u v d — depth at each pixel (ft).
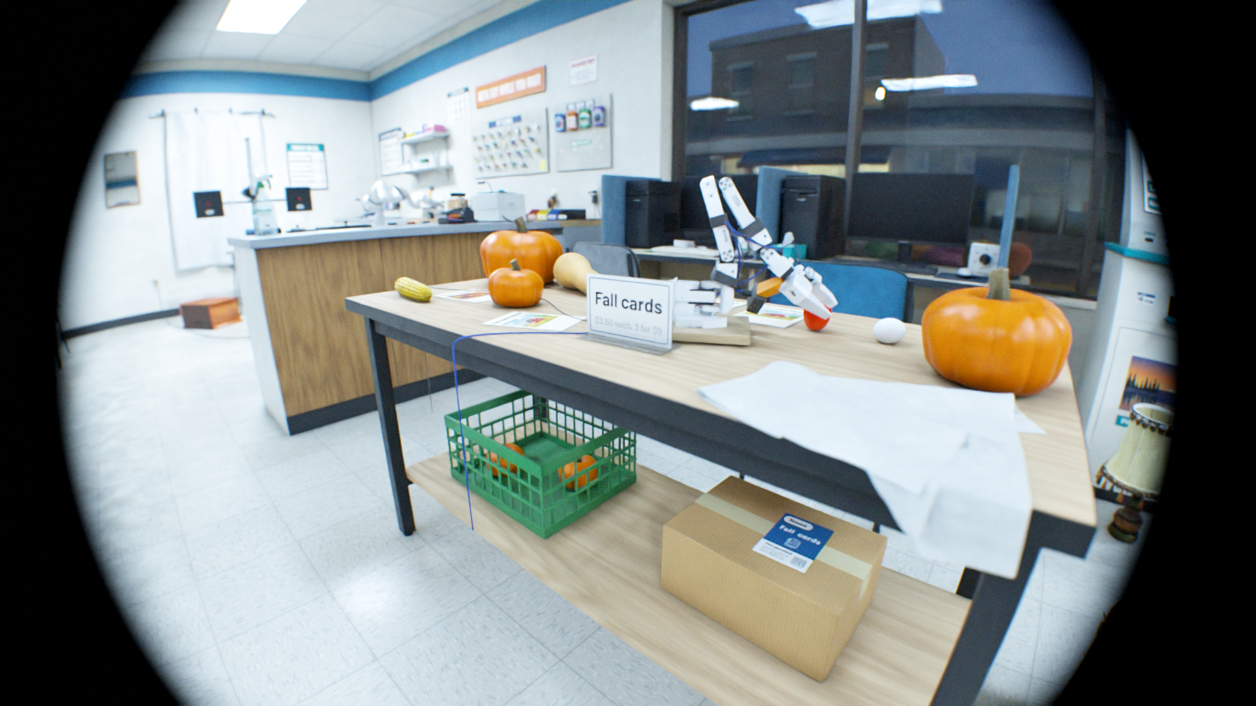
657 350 2.603
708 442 2.035
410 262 7.929
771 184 7.314
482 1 12.727
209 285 16.258
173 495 5.329
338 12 12.580
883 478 1.391
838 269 4.611
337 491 5.646
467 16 13.794
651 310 2.596
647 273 10.658
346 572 4.334
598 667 3.453
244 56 15.090
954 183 6.440
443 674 3.351
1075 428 1.607
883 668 2.584
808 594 2.529
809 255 7.430
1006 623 1.342
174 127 14.125
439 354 3.487
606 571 3.457
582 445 3.923
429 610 3.948
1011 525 1.189
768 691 2.502
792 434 1.626
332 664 3.352
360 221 17.371
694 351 2.584
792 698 2.450
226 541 4.619
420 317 3.406
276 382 6.848
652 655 2.776
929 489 1.313
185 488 5.501
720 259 2.756
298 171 17.756
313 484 5.772
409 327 3.407
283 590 4.044
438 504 5.455
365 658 3.435
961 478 1.319
